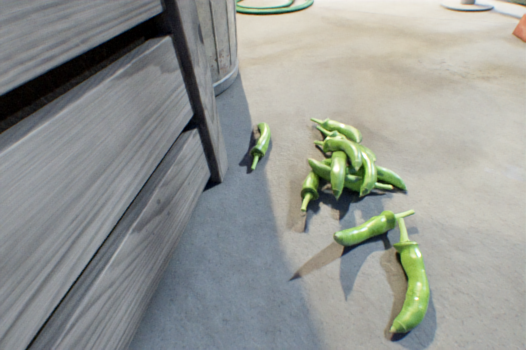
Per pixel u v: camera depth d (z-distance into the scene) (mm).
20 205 129
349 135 446
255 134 515
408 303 264
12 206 125
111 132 182
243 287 298
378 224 327
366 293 288
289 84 670
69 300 178
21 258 133
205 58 299
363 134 501
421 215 360
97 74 180
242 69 753
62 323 168
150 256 252
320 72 716
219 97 634
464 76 661
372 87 640
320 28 1015
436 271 303
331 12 1187
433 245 327
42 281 145
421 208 369
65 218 154
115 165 190
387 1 1291
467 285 290
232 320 273
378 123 526
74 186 158
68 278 162
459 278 296
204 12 486
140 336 266
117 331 216
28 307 139
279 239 342
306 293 290
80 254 168
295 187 408
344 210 371
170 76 249
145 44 224
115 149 188
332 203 382
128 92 195
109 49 194
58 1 136
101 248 206
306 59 789
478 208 365
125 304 222
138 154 215
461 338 255
